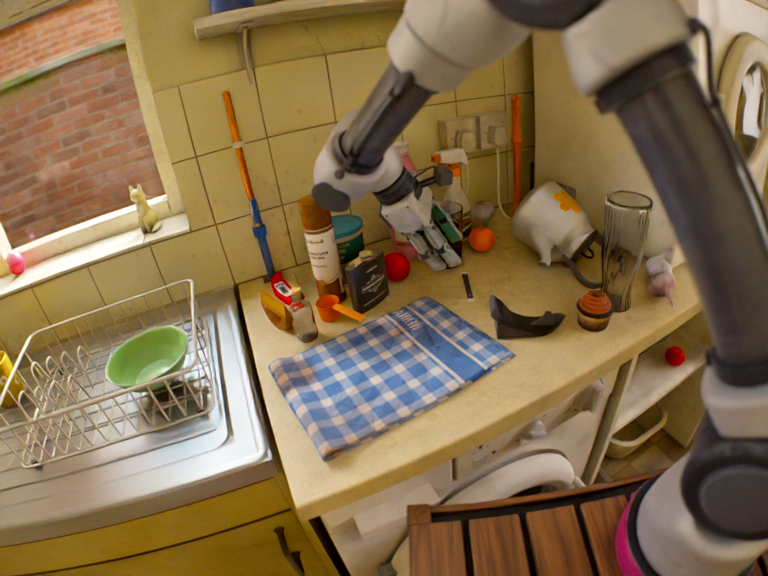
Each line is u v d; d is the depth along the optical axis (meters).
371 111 0.412
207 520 0.565
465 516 0.468
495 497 0.647
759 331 0.213
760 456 0.208
